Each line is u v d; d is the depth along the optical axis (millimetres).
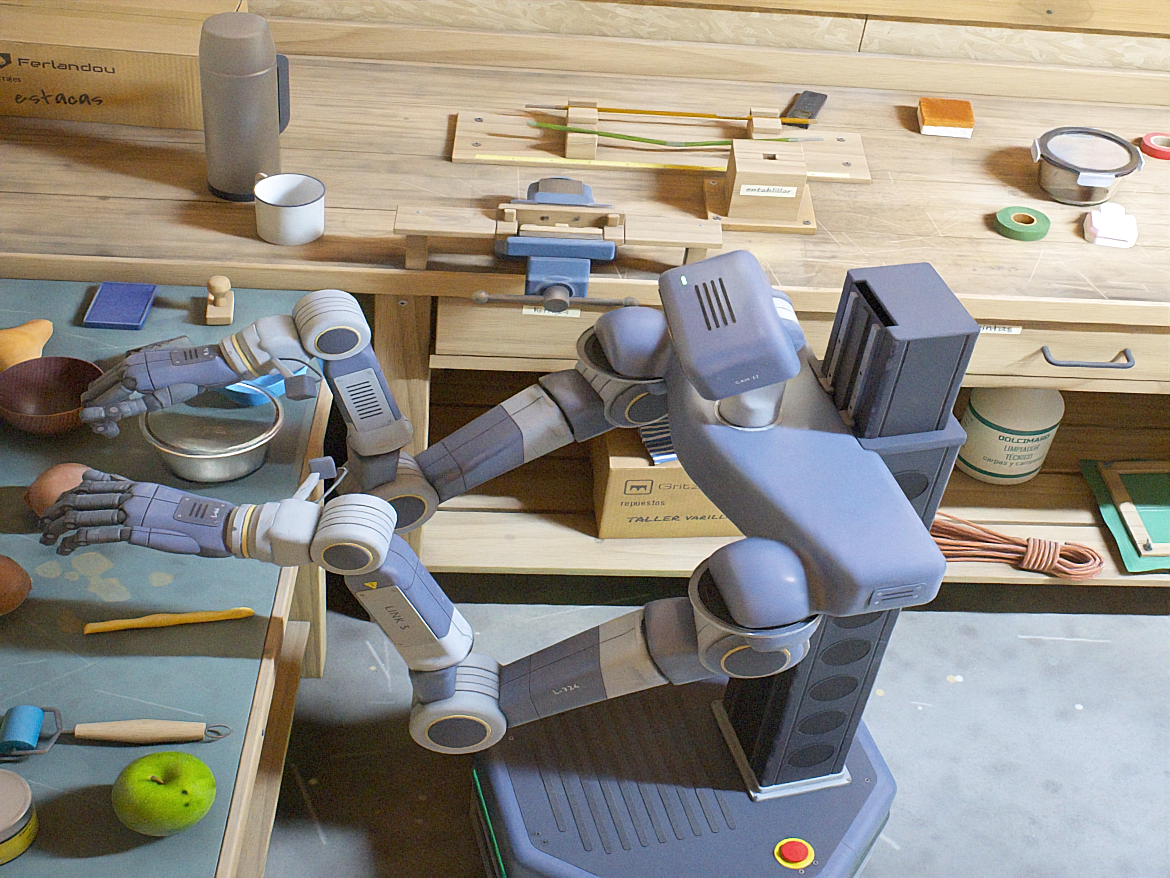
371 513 1595
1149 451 3083
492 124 2495
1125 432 3122
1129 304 2308
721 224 2337
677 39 2676
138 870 1465
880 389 1757
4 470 1852
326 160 2383
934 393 1785
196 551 1572
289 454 1924
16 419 1851
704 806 2237
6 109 2376
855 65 2710
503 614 2777
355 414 1843
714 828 2210
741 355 1633
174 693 1627
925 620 2872
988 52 2734
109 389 1724
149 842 1489
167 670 1649
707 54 2676
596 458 2779
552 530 2742
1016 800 2579
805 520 1687
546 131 2496
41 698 1605
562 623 2776
